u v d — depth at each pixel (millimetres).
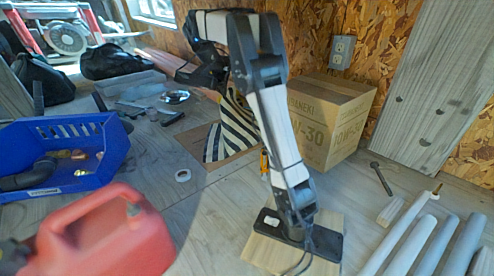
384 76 710
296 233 445
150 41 2411
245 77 357
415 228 499
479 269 422
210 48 567
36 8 1555
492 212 562
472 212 539
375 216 548
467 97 539
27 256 299
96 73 1335
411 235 484
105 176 634
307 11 829
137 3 2543
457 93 549
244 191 619
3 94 896
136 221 346
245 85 370
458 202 586
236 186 636
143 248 360
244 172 686
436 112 599
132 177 674
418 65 584
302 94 612
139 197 381
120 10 2133
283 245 473
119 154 724
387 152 739
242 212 559
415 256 449
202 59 587
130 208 342
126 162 735
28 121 685
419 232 485
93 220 351
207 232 514
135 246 347
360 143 816
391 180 653
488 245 491
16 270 278
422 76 587
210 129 900
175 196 607
